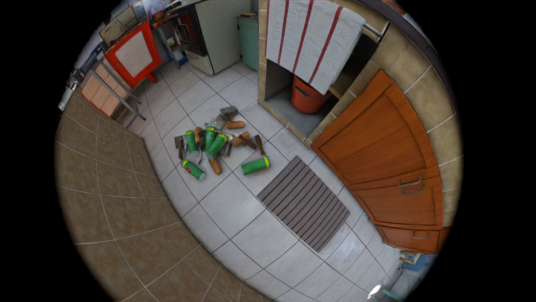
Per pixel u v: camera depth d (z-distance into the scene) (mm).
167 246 395
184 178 770
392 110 213
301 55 309
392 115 221
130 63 572
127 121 924
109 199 241
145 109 956
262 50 477
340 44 188
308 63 316
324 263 601
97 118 292
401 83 144
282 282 567
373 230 644
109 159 341
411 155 205
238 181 773
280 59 385
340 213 704
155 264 250
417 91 105
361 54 446
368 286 428
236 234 679
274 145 841
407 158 226
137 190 468
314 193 748
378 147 337
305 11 164
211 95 966
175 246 442
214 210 718
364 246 609
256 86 993
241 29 652
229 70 1065
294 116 817
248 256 636
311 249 643
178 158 809
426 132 123
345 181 656
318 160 816
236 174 785
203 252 585
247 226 695
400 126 211
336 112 444
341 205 720
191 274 358
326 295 485
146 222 388
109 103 610
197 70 1087
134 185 465
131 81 732
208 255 596
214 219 702
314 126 799
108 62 311
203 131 777
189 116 908
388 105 217
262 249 651
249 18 527
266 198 741
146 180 605
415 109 139
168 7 278
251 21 541
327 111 840
